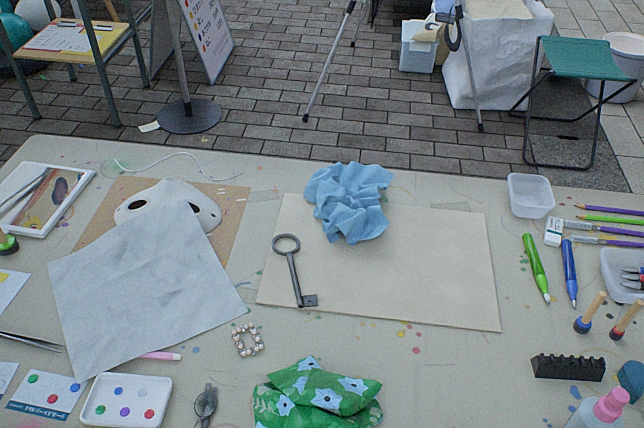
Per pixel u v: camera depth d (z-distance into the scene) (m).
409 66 2.569
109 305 0.687
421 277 0.733
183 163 0.910
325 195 0.787
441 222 0.814
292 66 2.604
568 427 0.530
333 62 2.644
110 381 0.607
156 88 2.420
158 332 0.657
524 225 0.819
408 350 0.651
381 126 2.240
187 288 0.711
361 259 0.754
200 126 2.195
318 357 0.641
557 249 0.783
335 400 0.540
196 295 0.702
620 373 0.625
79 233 0.783
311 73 2.558
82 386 0.605
